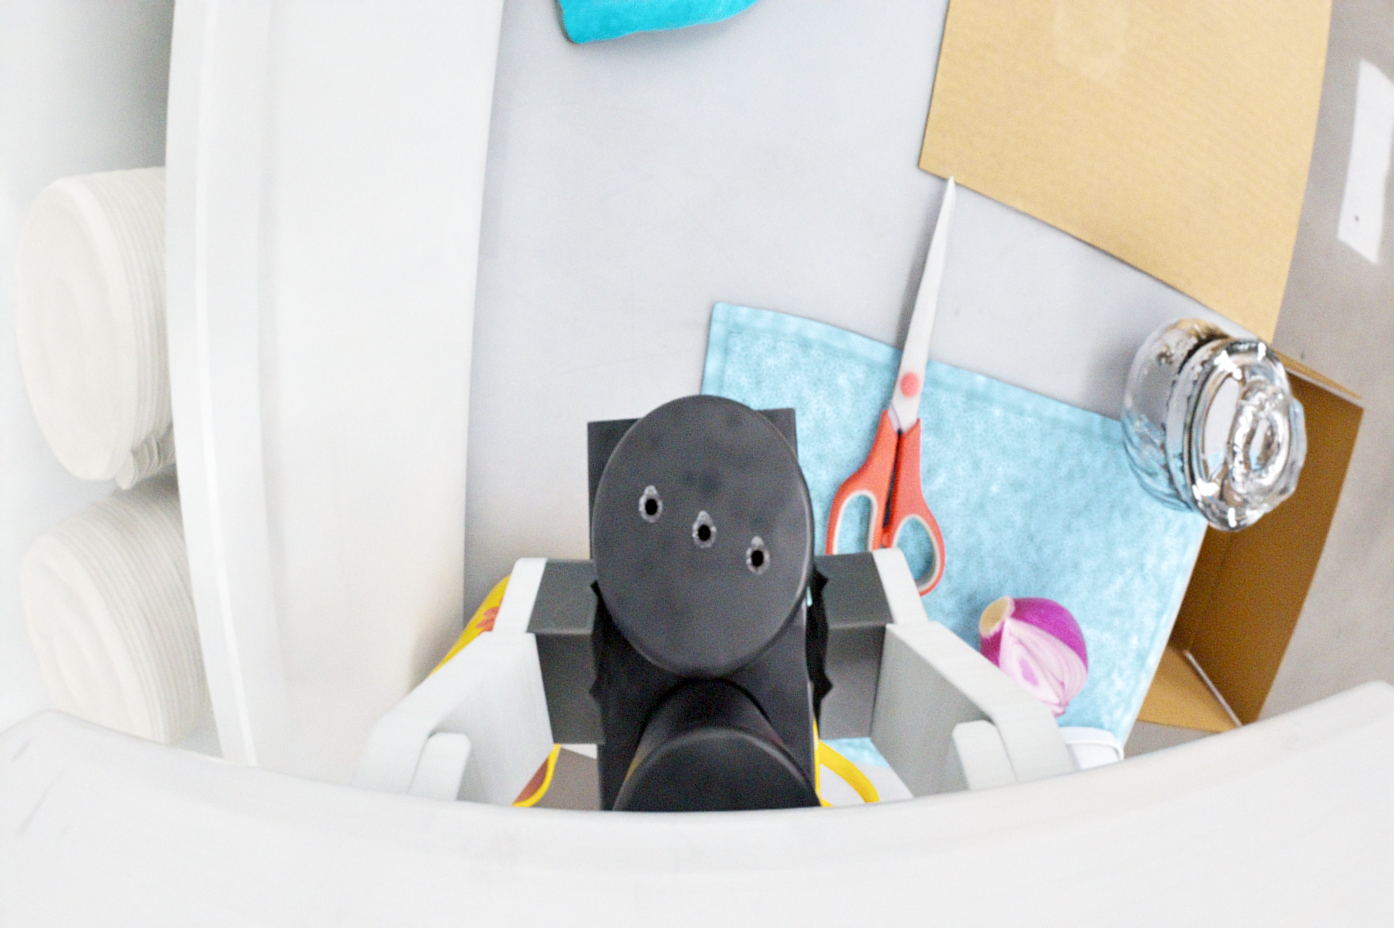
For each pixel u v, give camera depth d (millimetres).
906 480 359
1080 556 364
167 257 135
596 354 385
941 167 324
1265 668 562
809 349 361
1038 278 332
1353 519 1008
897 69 318
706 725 85
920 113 322
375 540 291
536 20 340
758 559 155
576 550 421
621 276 371
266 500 197
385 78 230
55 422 223
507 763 84
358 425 260
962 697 72
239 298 151
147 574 247
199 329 139
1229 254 301
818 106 330
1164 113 290
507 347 393
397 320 284
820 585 94
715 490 89
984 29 301
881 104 324
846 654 86
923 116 322
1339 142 834
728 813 54
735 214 352
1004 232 329
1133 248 314
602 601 97
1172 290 317
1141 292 321
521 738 86
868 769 430
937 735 77
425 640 373
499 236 376
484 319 391
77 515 242
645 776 83
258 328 181
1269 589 579
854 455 372
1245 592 623
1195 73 280
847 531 384
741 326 364
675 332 375
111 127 308
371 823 51
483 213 374
